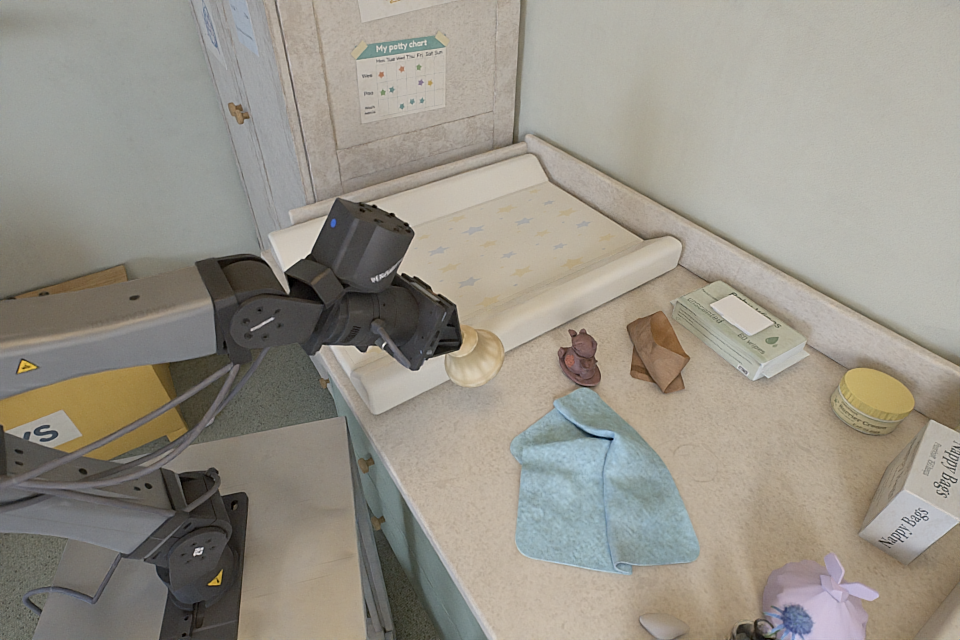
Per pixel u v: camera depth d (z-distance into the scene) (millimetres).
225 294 392
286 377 1971
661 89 946
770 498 637
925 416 729
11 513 382
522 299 851
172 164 1736
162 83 1600
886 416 679
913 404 683
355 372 749
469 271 949
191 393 408
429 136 1190
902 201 698
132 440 1658
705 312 829
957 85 616
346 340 483
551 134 1240
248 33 1041
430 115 1167
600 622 535
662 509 621
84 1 1409
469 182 1139
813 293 800
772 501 634
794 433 708
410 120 1147
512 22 1149
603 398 755
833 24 694
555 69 1154
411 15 1024
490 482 656
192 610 563
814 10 707
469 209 1114
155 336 374
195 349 398
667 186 1009
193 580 526
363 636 553
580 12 1040
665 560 579
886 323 765
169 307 376
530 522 613
